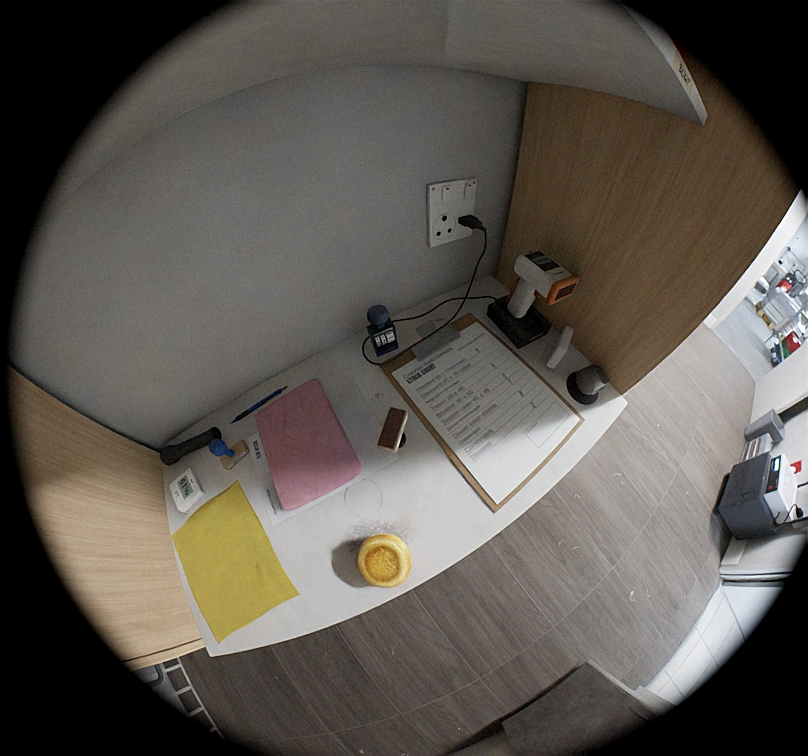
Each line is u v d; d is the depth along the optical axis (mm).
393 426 318
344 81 160
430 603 832
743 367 1400
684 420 1203
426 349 454
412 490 334
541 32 56
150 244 166
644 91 88
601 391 406
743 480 697
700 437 1115
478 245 498
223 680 437
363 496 330
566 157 265
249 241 254
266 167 199
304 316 398
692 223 166
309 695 501
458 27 67
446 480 341
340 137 216
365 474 347
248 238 250
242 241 248
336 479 324
